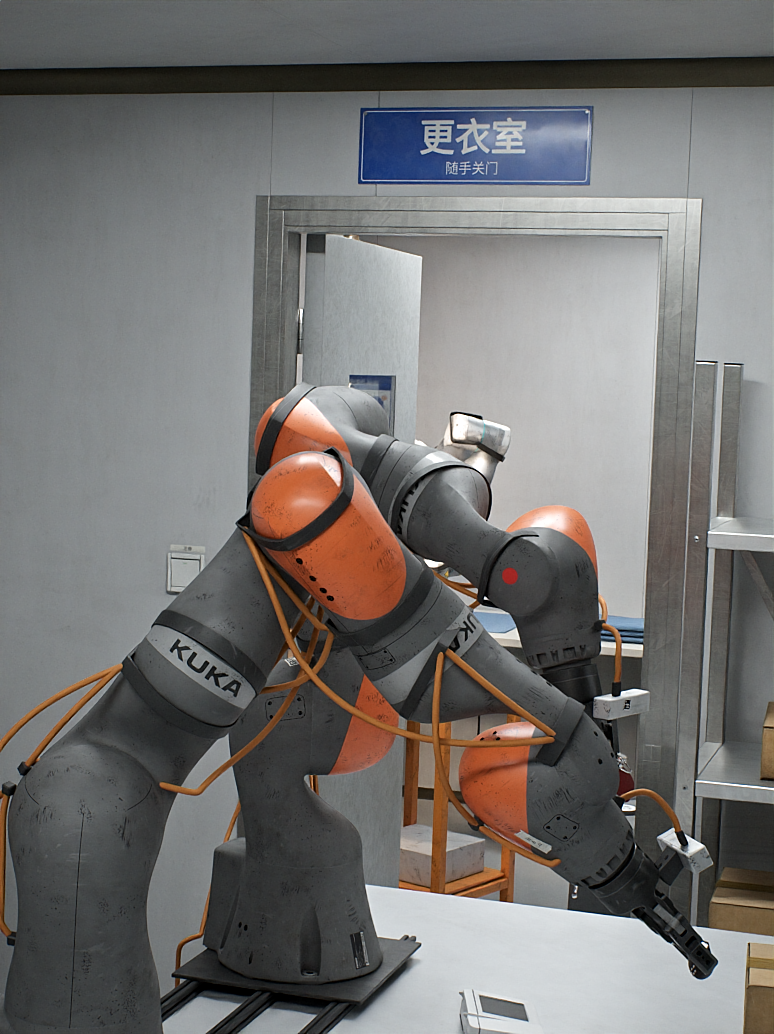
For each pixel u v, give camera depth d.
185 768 2.061
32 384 4.204
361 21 3.395
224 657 1.972
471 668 1.983
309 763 2.642
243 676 1.991
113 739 2.048
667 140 3.729
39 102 4.156
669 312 3.743
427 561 5.589
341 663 2.613
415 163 3.890
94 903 1.940
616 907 2.090
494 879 5.725
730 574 3.659
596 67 3.745
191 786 4.142
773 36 3.397
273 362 4.014
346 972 2.631
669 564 3.774
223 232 4.038
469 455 5.678
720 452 3.650
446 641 1.988
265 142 3.995
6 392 4.226
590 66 3.747
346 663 2.614
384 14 3.320
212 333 4.060
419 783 7.677
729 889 3.470
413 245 7.544
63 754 2.009
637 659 7.297
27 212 4.182
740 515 3.730
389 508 2.442
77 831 1.934
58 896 1.936
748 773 3.411
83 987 1.967
